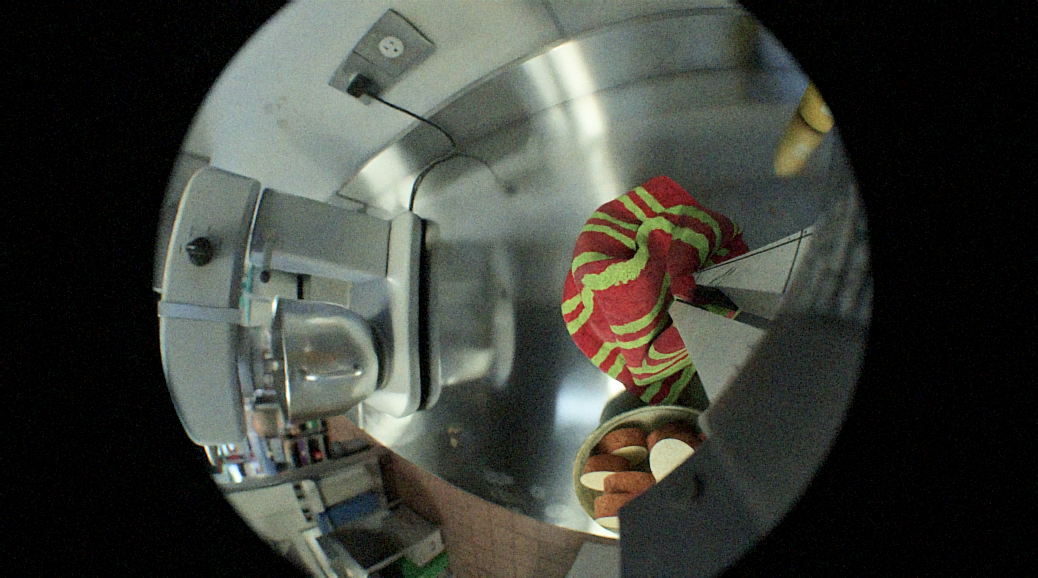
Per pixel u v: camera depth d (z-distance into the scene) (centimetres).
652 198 24.3
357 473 145.6
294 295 99.8
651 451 16.1
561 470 27.3
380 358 40.6
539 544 107.2
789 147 15.8
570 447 27.3
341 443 198.3
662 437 17.6
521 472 30.2
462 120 37.1
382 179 52.9
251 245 23.5
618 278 15.8
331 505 118.3
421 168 50.7
